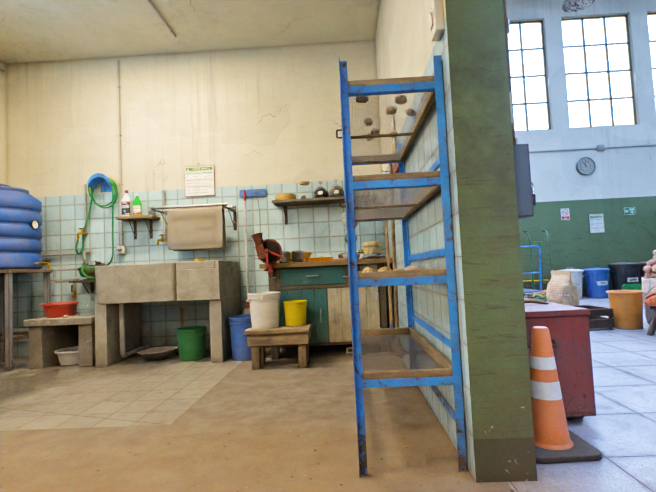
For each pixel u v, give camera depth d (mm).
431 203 1768
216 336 3291
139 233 3941
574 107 7649
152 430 1887
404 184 1449
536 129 7653
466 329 1333
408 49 2149
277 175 3923
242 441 1715
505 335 1328
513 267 1338
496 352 1326
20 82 4064
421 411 1967
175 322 3884
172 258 3917
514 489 1258
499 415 1315
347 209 1445
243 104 3971
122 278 3317
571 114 7644
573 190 7474
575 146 7514
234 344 3325
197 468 1494
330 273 3313
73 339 3787
